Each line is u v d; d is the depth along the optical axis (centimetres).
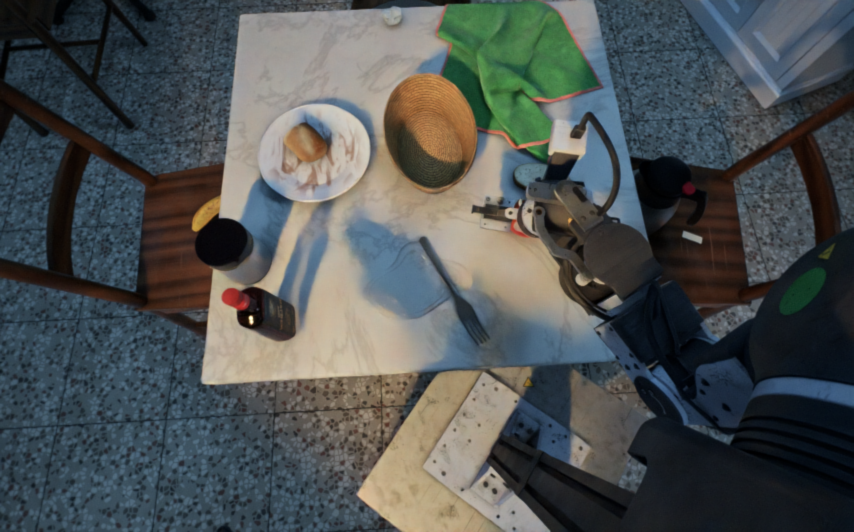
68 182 84.2
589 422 85.2
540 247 68.0
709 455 19.6
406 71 78.6
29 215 150.6
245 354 62.9
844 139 160.1
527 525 78.8
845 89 167.1
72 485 124.3
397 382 133.1
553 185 43.6
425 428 84.8
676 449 22.2
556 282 66.2
